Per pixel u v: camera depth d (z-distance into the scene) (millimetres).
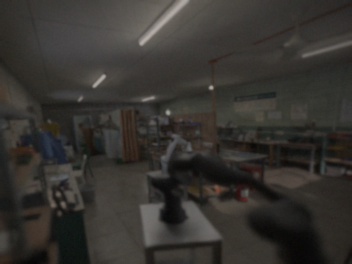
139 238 2010
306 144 3906
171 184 1092
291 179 3563
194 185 3135
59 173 2461
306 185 3241
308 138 4020
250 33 1996
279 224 466
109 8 1437
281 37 2149
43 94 5415
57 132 5305
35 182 1952
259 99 4988
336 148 3482
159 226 1119
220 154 3184
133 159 5465
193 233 1035
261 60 3016
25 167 809
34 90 4713
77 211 1418
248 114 5349
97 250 1854
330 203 2582
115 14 1520
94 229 2219
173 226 1112
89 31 1781
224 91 5987
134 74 3564
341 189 3021
